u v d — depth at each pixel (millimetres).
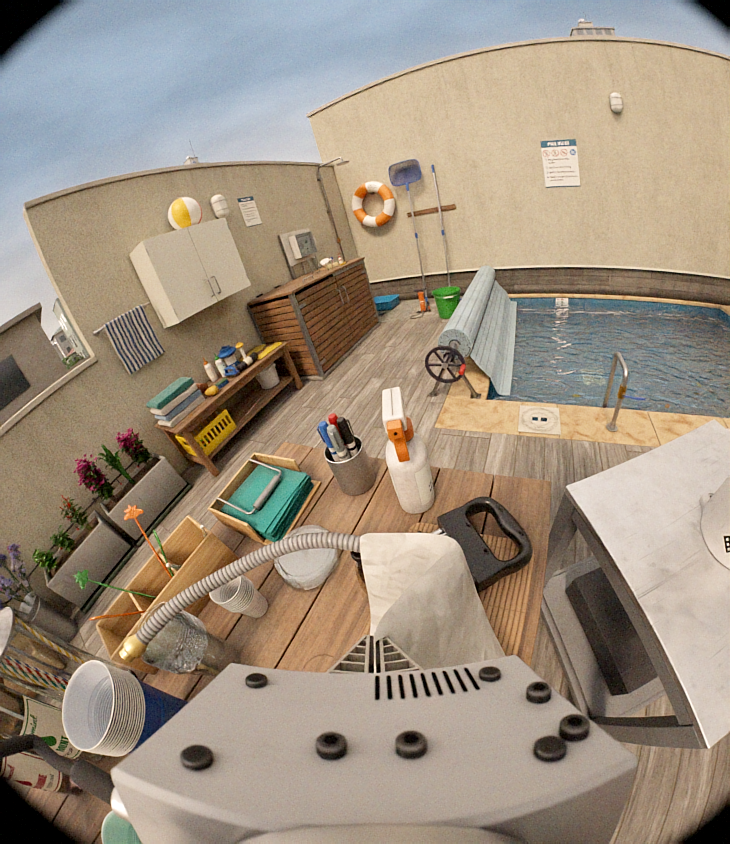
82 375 1294
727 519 246
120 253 1372
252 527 430
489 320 2446
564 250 2775
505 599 291
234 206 2092
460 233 3195
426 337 2841
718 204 1495
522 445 1435
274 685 56
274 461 540
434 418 1799
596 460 1213
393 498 466
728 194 1354
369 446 1739
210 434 2012
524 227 2822
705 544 277
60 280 1068
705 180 1438
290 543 276
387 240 3627
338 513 467
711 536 270
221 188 1929
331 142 2927
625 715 354
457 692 52
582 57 1276
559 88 1630
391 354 2704
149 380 1721
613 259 2549
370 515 450
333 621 322
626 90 1308
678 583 260
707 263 1938
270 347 2341
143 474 1596
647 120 1409
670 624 226
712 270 1941
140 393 1668
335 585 364
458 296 2992
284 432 2089
